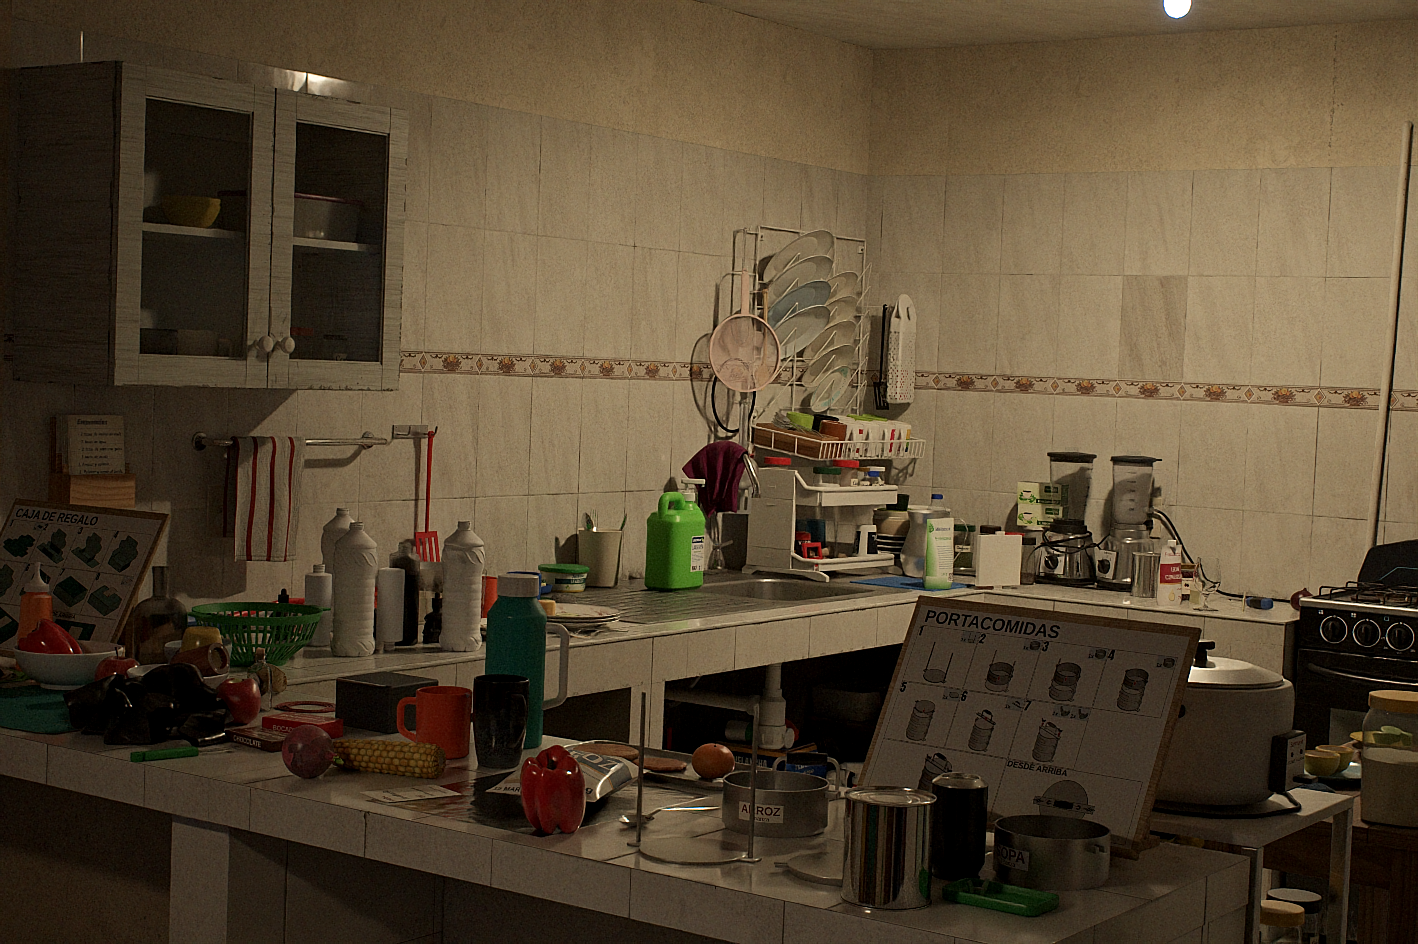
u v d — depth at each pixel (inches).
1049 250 248.76
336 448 190.52
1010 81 251.28
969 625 112.93
